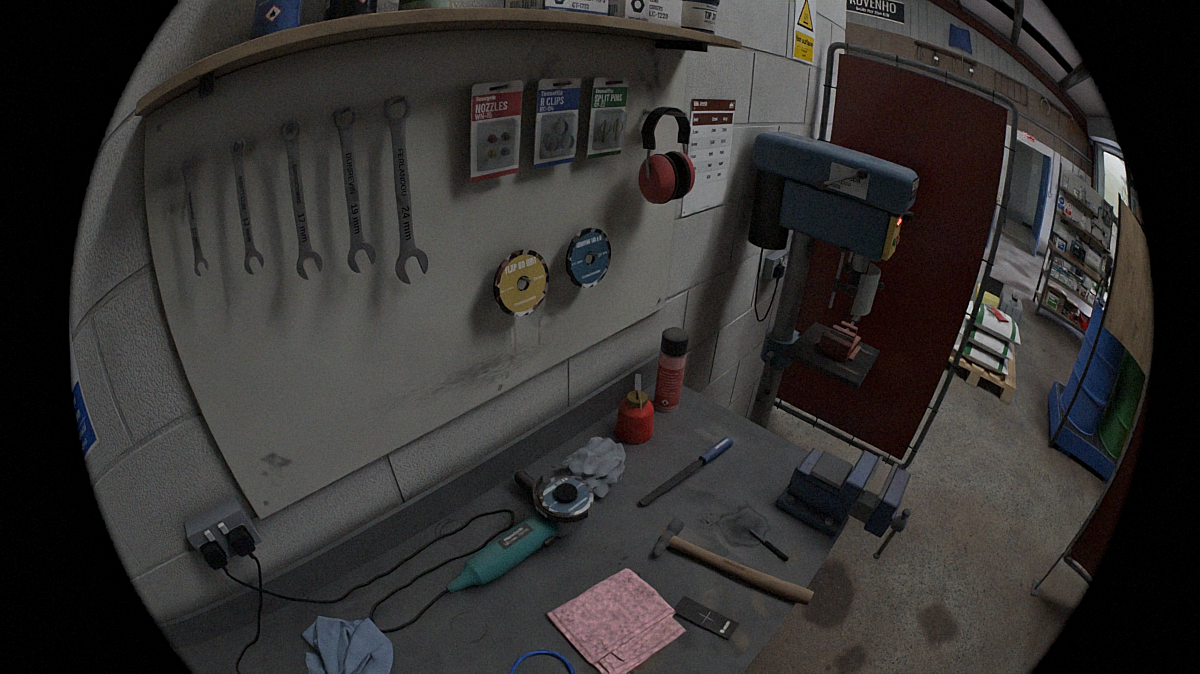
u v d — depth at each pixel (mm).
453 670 639
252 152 439
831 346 1384
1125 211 1200
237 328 505
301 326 587
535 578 831
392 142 562
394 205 636
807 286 1947
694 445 1167
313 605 682
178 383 450
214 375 490
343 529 768
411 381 775
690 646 715
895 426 1843
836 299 1872
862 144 1558
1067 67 3064
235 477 549
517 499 998
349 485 754
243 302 502
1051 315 4172
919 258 1559
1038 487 1947
